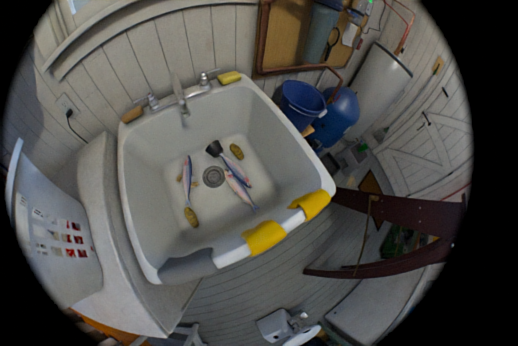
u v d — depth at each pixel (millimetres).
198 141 645
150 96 380
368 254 741
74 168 252
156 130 468
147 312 107
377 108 820
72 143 313
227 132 699
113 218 229
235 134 736
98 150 288
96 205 213
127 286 132
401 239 637
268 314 580
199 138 632
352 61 808
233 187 594
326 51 597
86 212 197
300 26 408
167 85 447
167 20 246
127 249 214
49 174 247
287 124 407
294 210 326
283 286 738
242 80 511
